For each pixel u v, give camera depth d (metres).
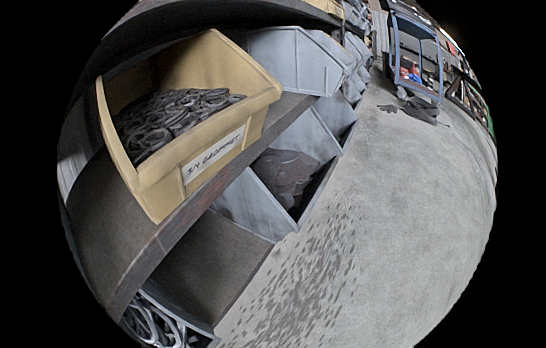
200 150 0.124
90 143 0.233
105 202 0.137
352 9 0.359
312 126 0.400
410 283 0.284
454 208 0.409
